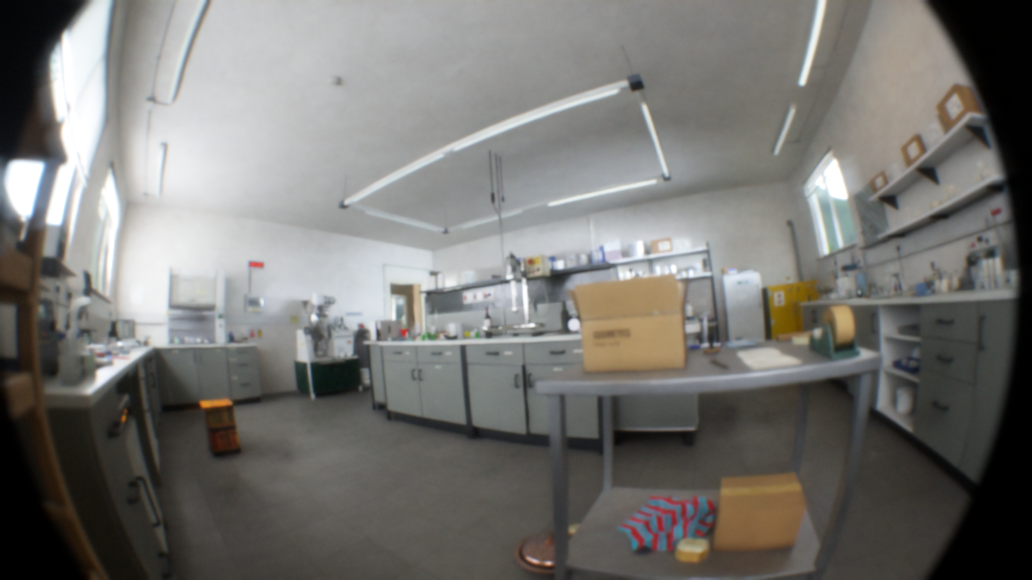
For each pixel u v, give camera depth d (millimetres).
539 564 969
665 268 5088
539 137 3386
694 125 2997
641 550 772
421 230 6538
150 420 1319
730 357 806
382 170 3794
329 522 1278
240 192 3496
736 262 4746
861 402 416
